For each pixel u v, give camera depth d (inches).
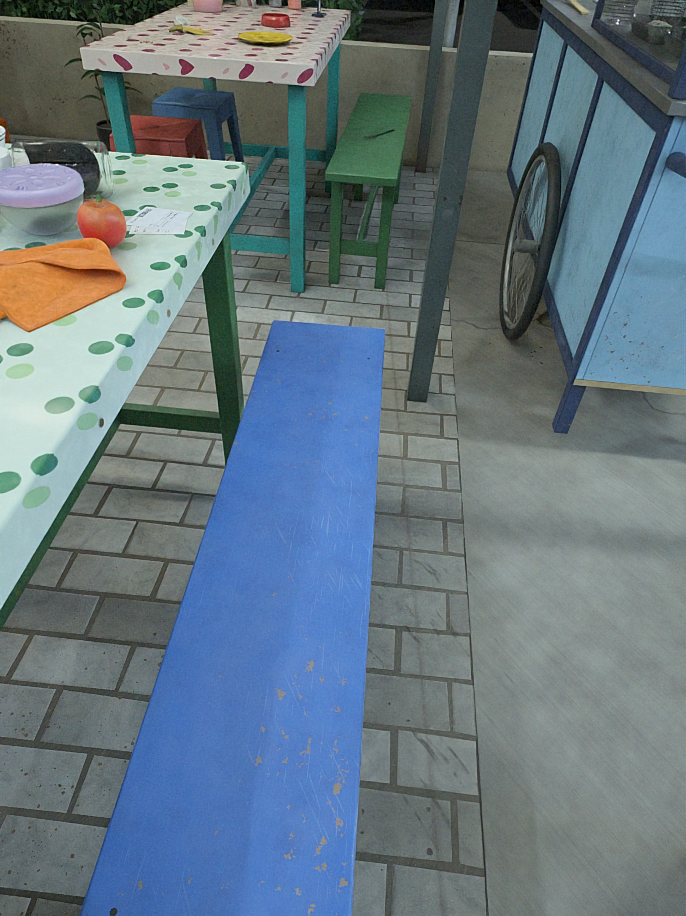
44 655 46.13
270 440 39.10
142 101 131.67
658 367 56.61
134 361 26.38
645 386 58.16
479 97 49.59
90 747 41.46
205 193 38.16
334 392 43.18
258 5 102.11
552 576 53.64
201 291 88.80
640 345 55.25
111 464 61.56
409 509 58.86
